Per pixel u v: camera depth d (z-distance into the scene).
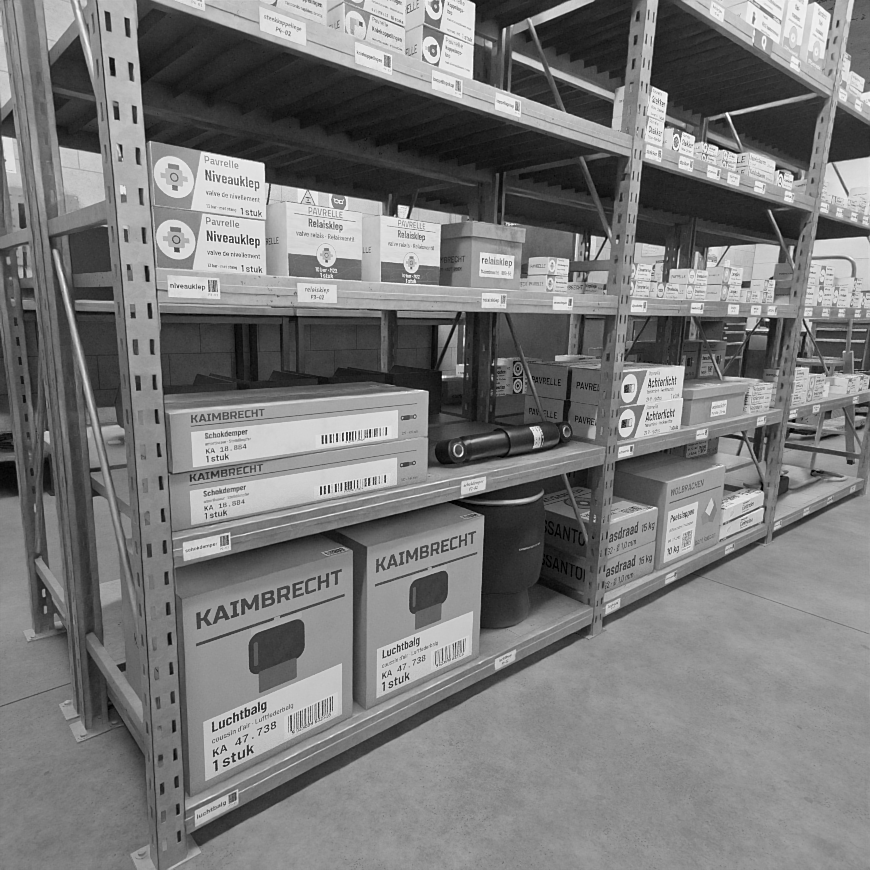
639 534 1.978
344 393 1.230
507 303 1.370
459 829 1.147
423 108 1.382
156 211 0.902
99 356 3.705
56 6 3.328
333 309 3.946
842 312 2.734
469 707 1.491
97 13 0.799
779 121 2.707
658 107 1.664
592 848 1.117
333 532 1.347
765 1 1.921
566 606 1.815
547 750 1.355
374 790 1.232
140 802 1.196
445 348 2.186
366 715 1.310
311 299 1.056
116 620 1.679
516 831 1.147
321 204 4.473
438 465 1.468
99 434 1.131
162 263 0.918
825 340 7.898
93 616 1.391
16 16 1.114
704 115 2.605
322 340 4.656
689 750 1.372
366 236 1.187
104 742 1.354
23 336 1.639
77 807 1.185
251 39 0.943
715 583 2.222
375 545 1.266
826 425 5.052
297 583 1.160
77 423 1.306
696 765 1.328
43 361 1.298
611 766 1.315
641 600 2.072
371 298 1.135
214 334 4.122
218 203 0.957
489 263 1.386
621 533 1.907
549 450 1.659
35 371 3.512
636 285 1.722
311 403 1.117
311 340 4.596
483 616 1.670
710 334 7.493
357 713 1.316
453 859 1.087
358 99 1.314
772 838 1.156
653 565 2.100
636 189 1.607
